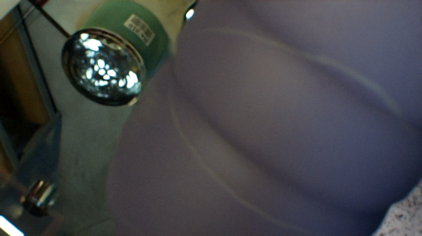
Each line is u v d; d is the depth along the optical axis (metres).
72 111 1.656
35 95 1.563
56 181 1.922
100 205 1.922
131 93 0.455
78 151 1.770
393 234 0.148
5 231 0.385
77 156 1.788
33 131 1.785
